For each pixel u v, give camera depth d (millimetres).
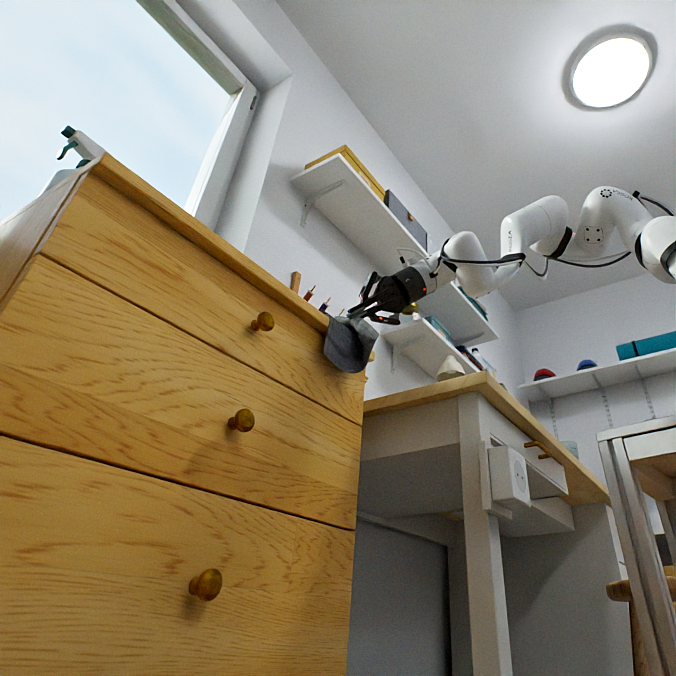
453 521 1834
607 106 2421
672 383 3066
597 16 2104
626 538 689
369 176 1825
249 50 1912
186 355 638
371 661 1338
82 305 540
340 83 2351
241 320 742
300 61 2077
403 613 1523
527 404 3451
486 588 727
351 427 898
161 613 512
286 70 1979
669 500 929
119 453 525
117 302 577
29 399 469
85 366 523
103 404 527
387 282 1023
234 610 584
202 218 1517
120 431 534
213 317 697
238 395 692
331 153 1753
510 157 2711
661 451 718
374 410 993
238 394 693
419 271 1037
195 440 610
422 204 2845
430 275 1037
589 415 3224
